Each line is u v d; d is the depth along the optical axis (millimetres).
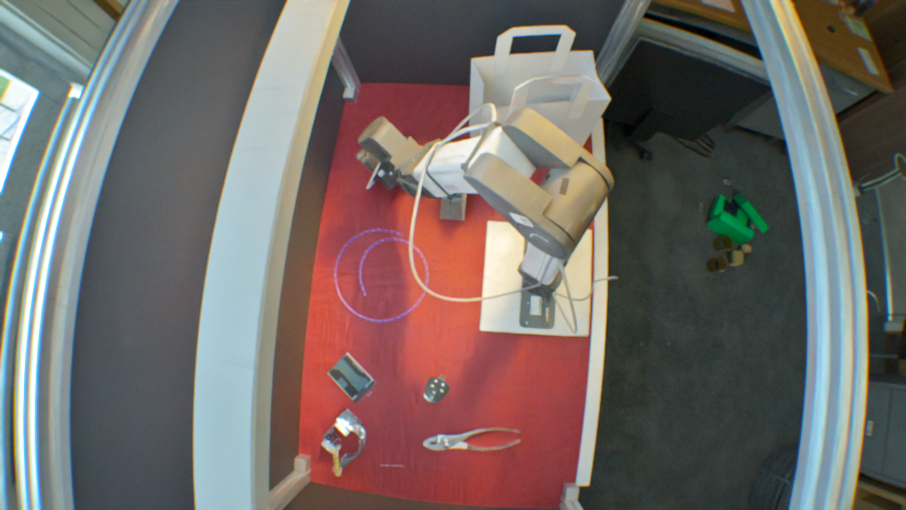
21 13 242
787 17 189
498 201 307
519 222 319
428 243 724
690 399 1309
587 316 674
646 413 1309
